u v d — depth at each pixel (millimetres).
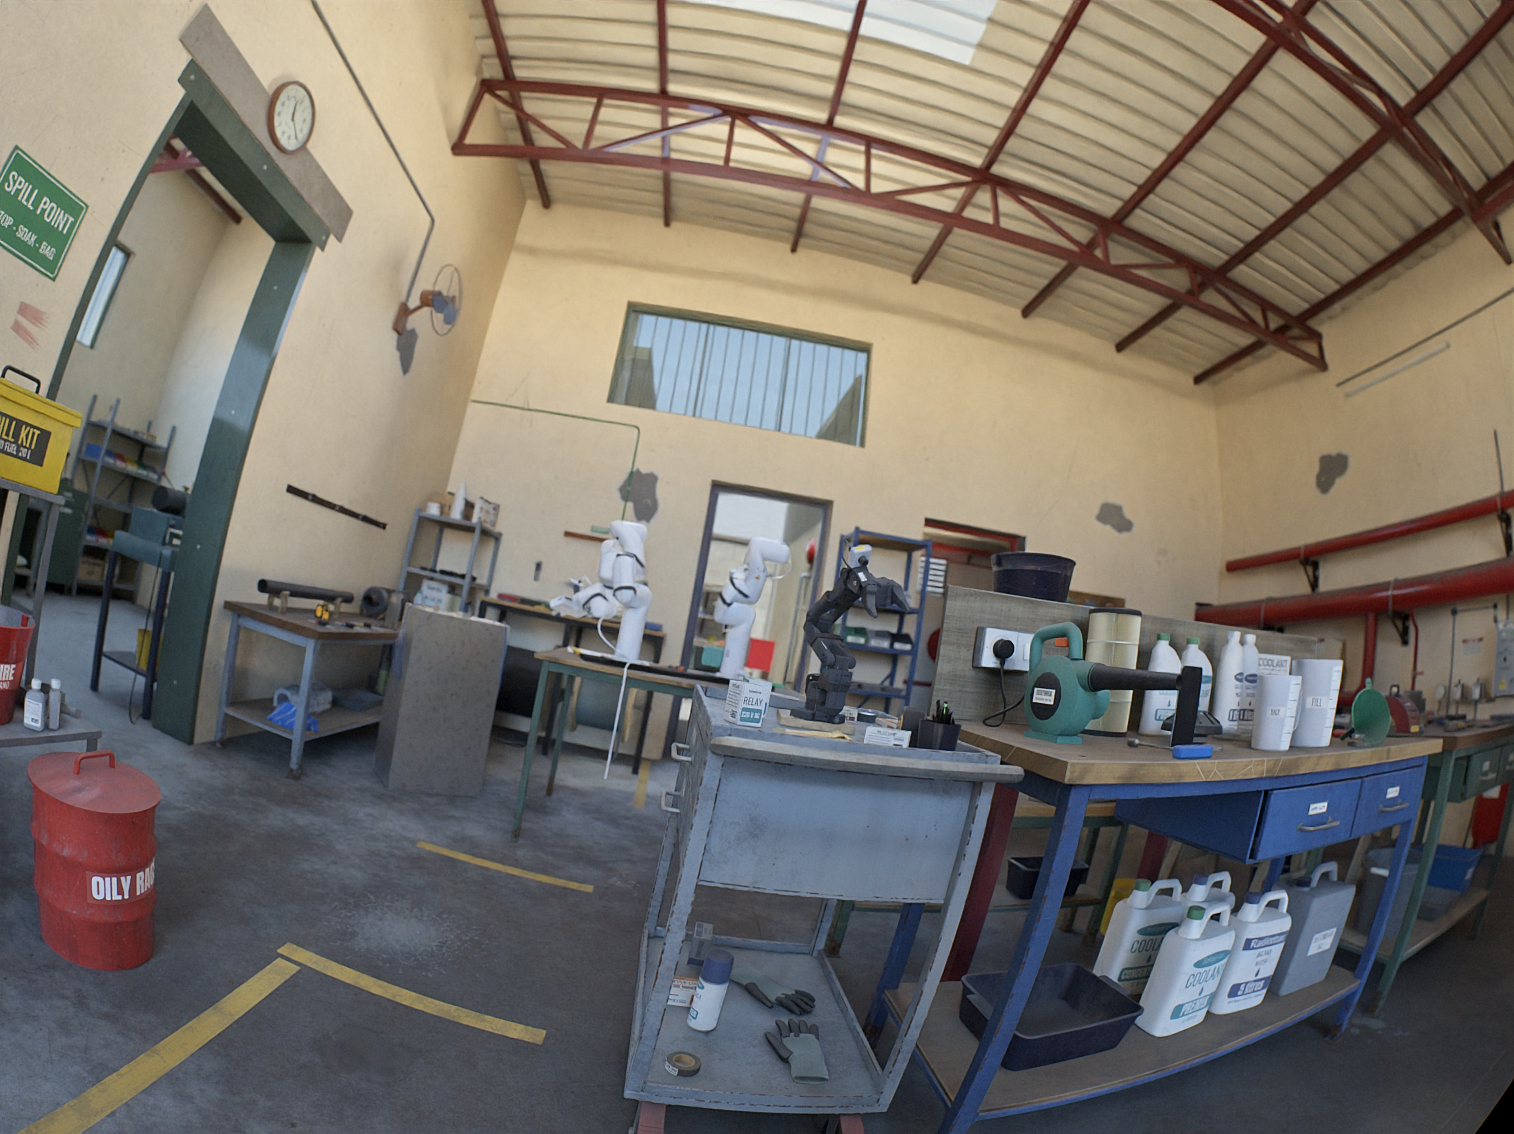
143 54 1362
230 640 2447
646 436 5036
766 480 4912
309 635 2397
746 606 2725
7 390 1005
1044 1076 698
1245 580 4071
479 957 1390
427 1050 942
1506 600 1170
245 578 2615
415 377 4114
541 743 4340
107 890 802
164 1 1339
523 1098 857
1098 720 1126
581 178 5093
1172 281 3862
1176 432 4763
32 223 1189
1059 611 1335
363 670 3962
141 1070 555
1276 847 674
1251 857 707
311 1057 800
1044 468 4789
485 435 5115
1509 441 1227
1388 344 2425
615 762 4194
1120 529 4630
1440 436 1908
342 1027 930
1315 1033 566
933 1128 775
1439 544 1871
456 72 3569
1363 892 793
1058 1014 909
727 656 2679
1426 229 1715
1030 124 3128
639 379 5900
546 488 4998
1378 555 2490
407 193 3434
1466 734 586
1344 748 710
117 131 1393
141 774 1041
